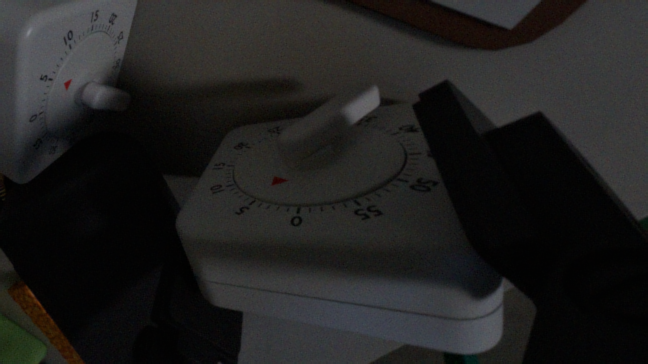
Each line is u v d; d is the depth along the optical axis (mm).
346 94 105
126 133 181
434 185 76
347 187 85
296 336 191
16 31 92
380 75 112
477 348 70
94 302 151
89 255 145
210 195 106
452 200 56
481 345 70
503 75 98
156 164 181
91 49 123
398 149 90
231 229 89
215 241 91
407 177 81
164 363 97
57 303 147
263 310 94
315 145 95
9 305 411
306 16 115
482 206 51
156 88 158
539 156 56
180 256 116
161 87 156
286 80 128
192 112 155
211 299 104
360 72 115
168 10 137
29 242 138
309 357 194
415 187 78
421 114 70
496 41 93
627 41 84
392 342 161
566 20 87
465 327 68
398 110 108
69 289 147
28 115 110
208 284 101
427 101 70
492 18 90
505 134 62
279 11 118
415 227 69
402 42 105
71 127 142
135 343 110
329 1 110
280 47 123
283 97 131
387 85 113
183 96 153
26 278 141
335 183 88
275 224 84
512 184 53
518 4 87
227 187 106
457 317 68
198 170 169
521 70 95
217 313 113
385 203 77
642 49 83
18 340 413
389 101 115
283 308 90
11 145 117
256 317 200
